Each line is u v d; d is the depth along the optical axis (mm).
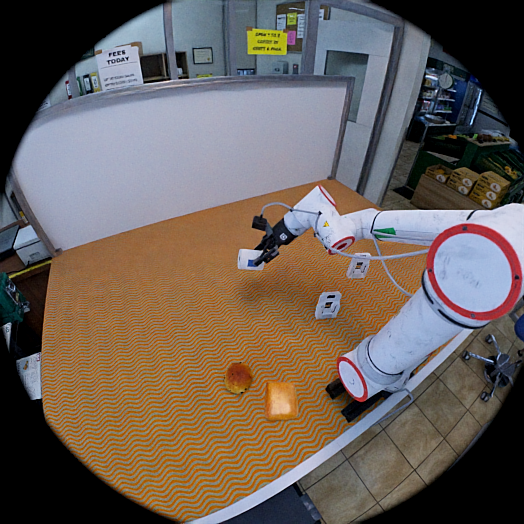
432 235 448
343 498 1112
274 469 580
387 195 3530
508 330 1864
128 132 1005
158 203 1290
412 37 1589
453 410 1428
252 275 1080
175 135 1118
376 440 1331
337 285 1052
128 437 611
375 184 2530
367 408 661
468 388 1529
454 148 2985
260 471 576
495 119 6092
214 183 1385
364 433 1363
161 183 1231
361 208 1524
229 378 714
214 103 1113
